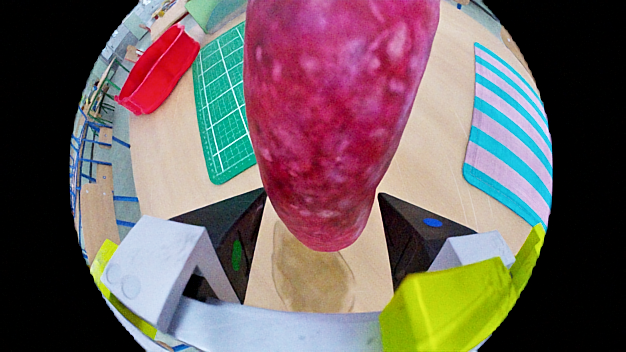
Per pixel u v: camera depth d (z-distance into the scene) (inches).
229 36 13.46
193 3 11.11
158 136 12.14
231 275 2.17
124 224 38.99
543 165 5.26
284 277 7.57
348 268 7.15
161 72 11.69
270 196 3.19
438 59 8.73
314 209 2.76
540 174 5.30
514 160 6.20
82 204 11.30
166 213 9.96
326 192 2.42
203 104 11.42
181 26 12.04
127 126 69.43
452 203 6.84
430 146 7.69
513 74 7.04
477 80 7.71
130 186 55.63
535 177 5.46
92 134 92.45
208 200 9.43
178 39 11.41
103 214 14.61
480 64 7.88
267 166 2.54
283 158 2.21
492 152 6.69
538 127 5.77
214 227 2.24
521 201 5.60
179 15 37.03
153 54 15.16
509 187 6.03
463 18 9.30
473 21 9.04
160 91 12.51
